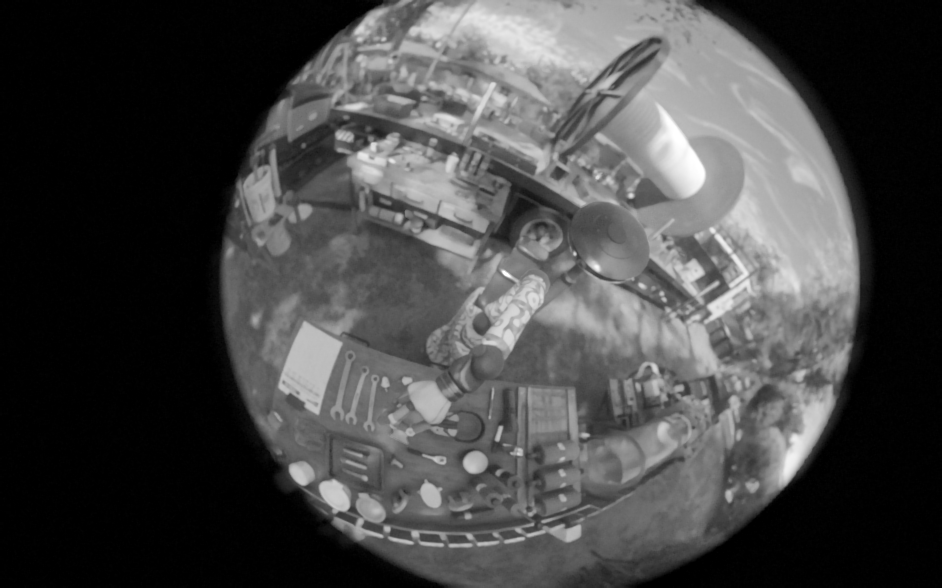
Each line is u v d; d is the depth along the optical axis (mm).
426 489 323
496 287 892
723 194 1844
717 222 1936
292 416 186
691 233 2290
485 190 1238
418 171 1143
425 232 1532
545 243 2497
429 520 259
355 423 352
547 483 484
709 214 2039
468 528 284
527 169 1670
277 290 618
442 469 427
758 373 4617
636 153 2117
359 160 859
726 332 5706
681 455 874
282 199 552
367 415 399
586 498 702
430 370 633
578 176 2342
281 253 711
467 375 305
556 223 2125
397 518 202
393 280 1371
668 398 2061
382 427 407
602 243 532
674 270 3281
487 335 370
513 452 488
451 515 312
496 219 1364
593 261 525
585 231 541
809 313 3709
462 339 868
